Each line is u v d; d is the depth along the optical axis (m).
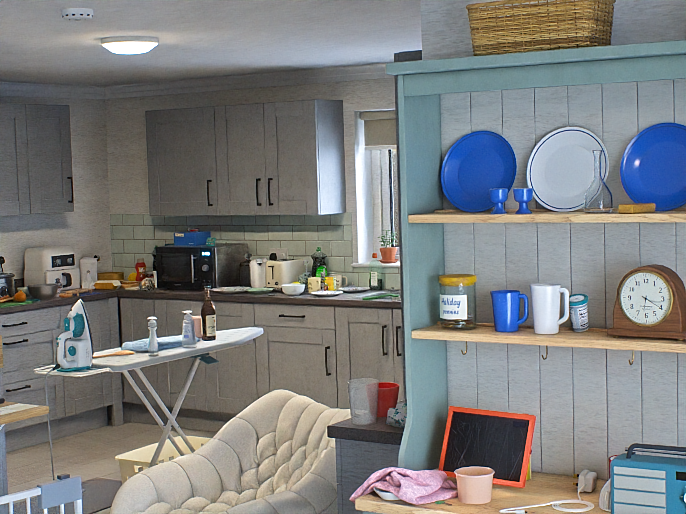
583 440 3.242
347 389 7.538
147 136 8.596
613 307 3.170
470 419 3.255
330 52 6.992
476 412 3.248
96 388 8.345
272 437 4.973
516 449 3.149
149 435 8.167
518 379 3.330
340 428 3.854
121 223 9.209
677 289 2.941
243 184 8.194
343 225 8.160
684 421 3.092
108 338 8.420
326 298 7.582
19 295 7.805
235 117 8.174
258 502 4.307
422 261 3.323
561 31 2.982
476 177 3.322
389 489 3.075
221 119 8.237
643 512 2.784
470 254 3.378
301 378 7.729
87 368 5.311
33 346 7.870
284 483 4.818
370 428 3.814
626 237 3.137
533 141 3.253
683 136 3.028
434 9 3.419
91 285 8.680
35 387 7.874
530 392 3.314
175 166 8.495
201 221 8.798
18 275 8.534
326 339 7.592
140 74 8.118
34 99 8.632
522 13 3.023
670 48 2.807
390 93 7.898
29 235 8.613
